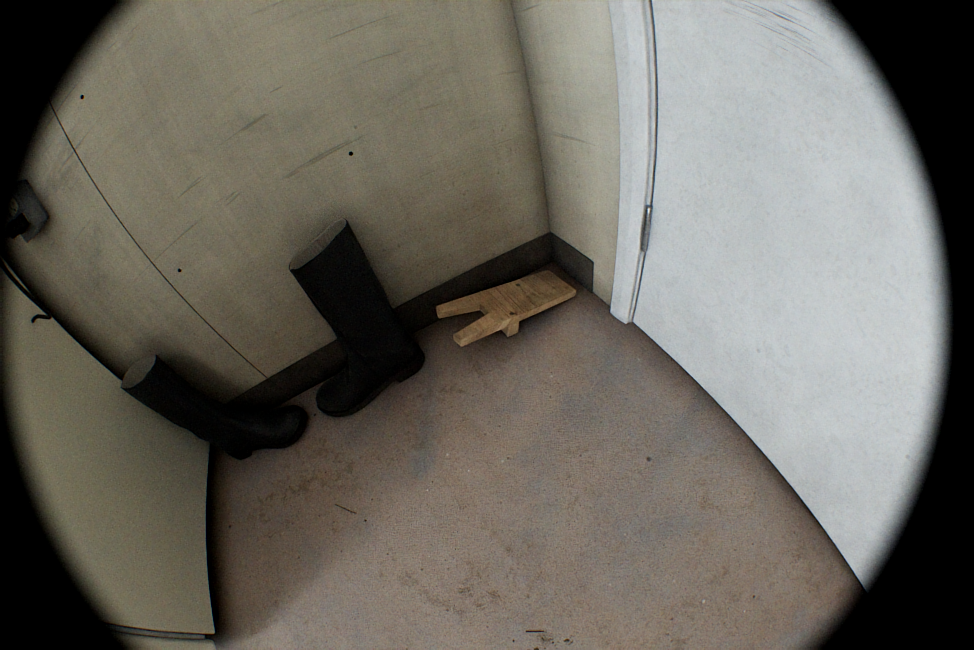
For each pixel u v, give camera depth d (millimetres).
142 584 209
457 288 742
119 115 200
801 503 266
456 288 741
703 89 223
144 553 258
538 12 338
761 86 159
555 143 536
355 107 406
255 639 299
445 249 663
